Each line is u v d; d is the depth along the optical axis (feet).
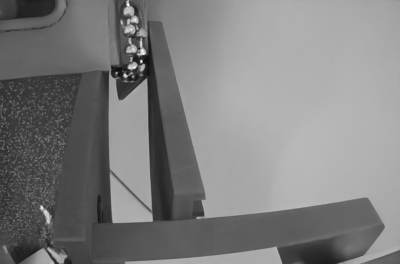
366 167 0.412
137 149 0.759
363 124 0.406
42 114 0.769
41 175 0.853
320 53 0.430
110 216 0.280
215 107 0.579
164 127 0.194
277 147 0.508
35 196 0.868
